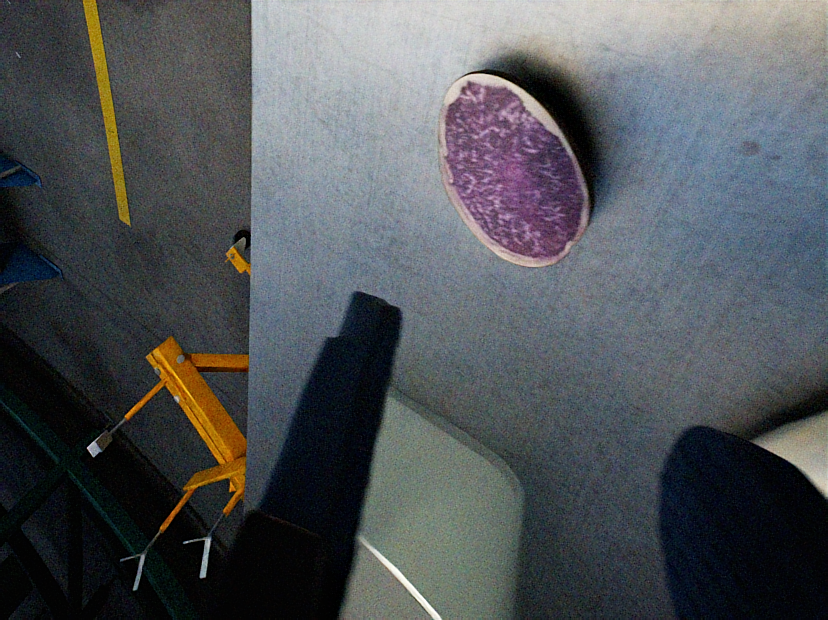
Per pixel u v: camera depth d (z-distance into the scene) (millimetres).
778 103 174
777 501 98
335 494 78
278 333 400
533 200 206
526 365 276
